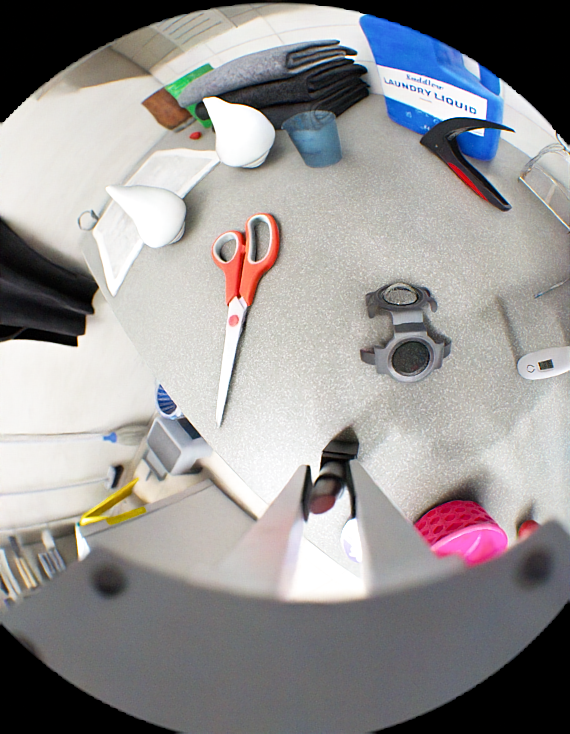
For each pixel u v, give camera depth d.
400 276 0.154
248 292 0.193
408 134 0.145
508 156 0.081
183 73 0.186
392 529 0.051
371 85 0.145
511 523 0.092
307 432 0.174
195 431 1.338
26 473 0.672
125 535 0.612
